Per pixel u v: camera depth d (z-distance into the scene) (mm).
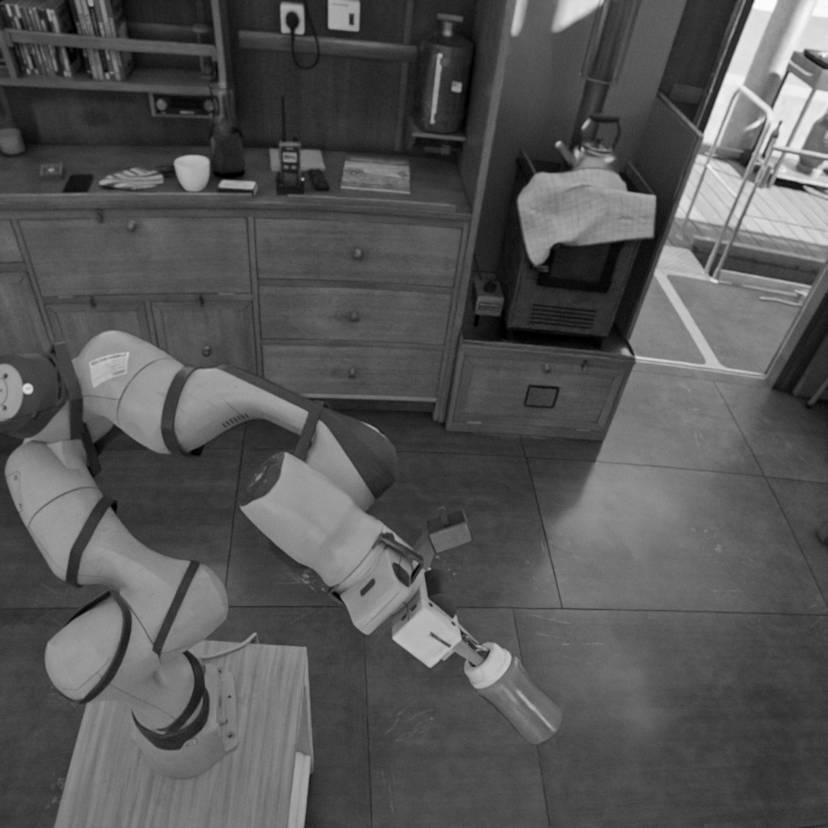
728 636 2121
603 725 1899
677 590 2199
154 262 1886
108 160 1862
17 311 1961
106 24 1577
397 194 1863
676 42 1791
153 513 2137
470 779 1772
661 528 2346
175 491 2196
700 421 2730
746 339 3191
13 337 2037
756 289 3548
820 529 2422
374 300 2075
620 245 1891
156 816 1081
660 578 2218
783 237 4097
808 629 2181
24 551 2007
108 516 847
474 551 2186
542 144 2032
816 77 4011
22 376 724
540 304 2077
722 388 2899
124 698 873
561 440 2538
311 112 1917
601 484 2430
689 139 1732
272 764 1152
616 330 2339
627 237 1866
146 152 1914
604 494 2403
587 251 1911
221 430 805
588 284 2004
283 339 2172
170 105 1737
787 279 3878
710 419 2749
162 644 831
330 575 698
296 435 2396
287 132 1963
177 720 986
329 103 1898
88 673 799
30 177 1763
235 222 1811
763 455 2665
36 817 1586
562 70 1840
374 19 1715
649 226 1839
